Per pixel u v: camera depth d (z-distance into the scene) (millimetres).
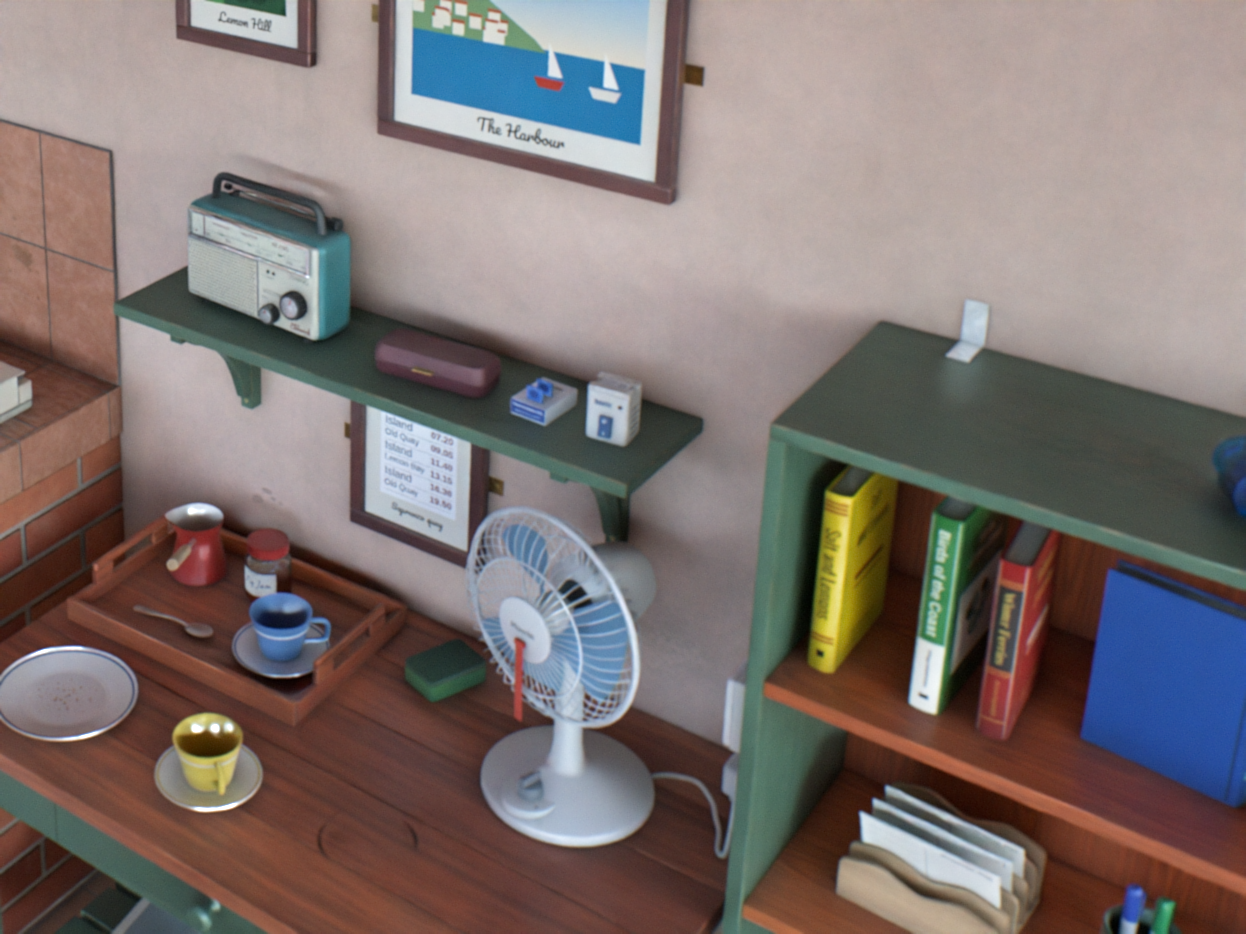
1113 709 1758
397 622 2543
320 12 2424
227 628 2555
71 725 2366
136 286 2811
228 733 2274
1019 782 1733
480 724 2357
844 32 1954
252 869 2121
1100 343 1862
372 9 2364
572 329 2291
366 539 2628
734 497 2199
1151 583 1708
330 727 2360
